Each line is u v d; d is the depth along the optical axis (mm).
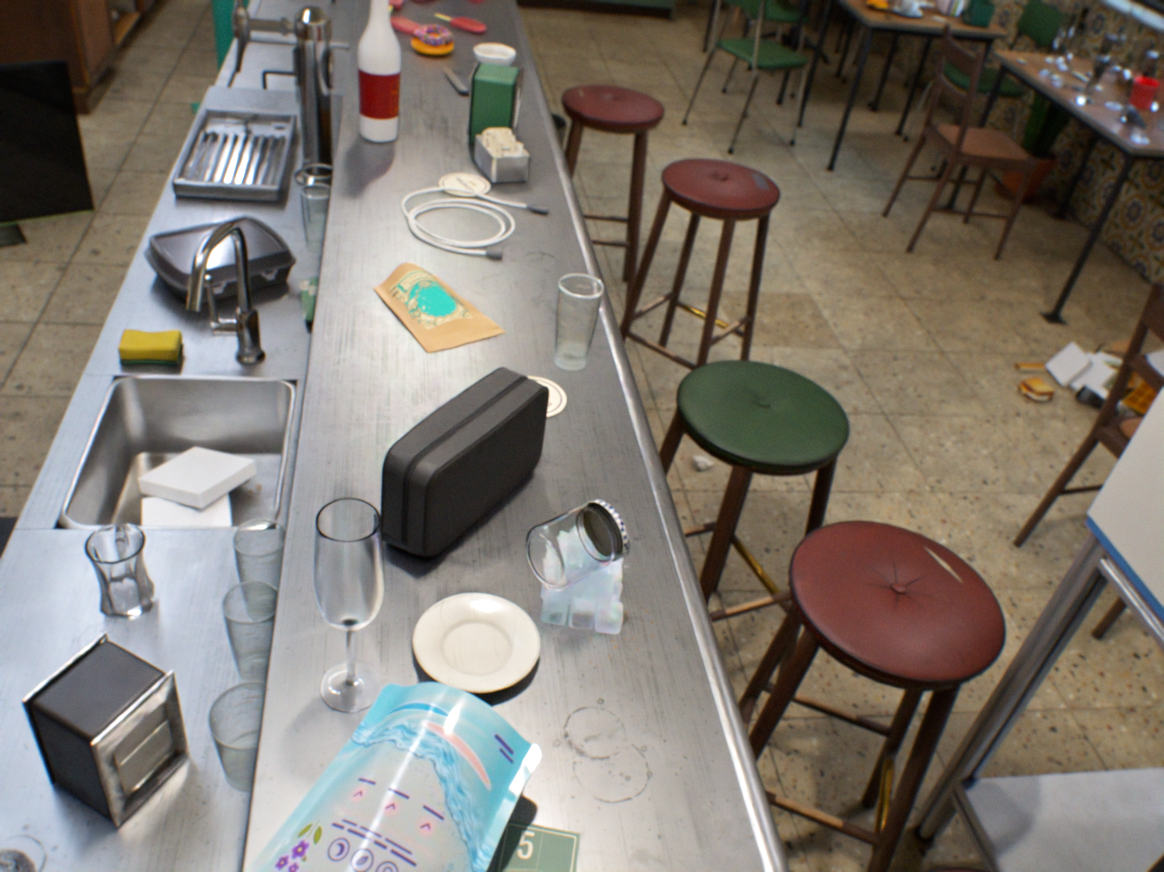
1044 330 3949
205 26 5694
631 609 1047
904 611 1544
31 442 2742
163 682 956
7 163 3462
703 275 3983
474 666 958
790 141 5257
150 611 1197
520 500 1163
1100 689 2478
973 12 4637
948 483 3079
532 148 2012
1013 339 3861
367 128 1929
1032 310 4075
